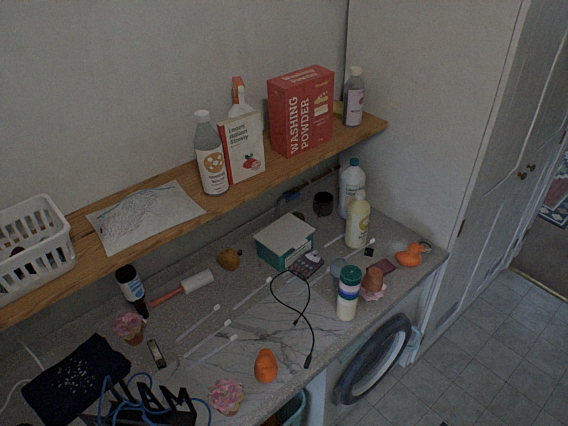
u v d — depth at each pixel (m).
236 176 1.149
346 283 1.181
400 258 1.447
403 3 1.200
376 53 1.363
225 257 1.434
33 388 1.083
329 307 1.334
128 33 0.954
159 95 1.089
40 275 0.857
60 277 0.898
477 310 2.371
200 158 1.032
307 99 1.178
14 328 1.054
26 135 0.908
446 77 1.208
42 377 1.107
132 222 0.986
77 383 1.096
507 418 1.876
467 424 1.866
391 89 1.384
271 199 1.626
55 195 1.027
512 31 1.001
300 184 1.709
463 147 1.274
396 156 1.505
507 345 2.183
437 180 1.412
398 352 1.800
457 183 1.354
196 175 1.196
